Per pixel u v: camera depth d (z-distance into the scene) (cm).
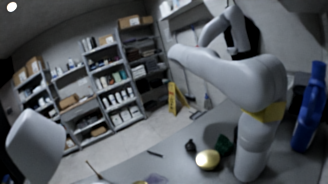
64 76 196.7
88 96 213.8
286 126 35.9
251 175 23.8
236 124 50.2
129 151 178.1
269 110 17.4
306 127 20.5
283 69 15.2
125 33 244.5
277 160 26.3
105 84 212.5
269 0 65.1
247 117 23.3
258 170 22.8
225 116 58.0
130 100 236.0
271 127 18.3
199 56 31.6
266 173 24.8
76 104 184.0
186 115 235.0
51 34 161.2
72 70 186.3
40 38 147.9
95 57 224.2
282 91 15.8
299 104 35.4
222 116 58.8
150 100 287.9
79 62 208.8
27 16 72.4
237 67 18.1
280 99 17.3
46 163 13.7
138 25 223.3
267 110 17.4
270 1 64.8
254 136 19.7
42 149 14.2
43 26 131.7
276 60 15.9
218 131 50.2
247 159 22.7
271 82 14.4
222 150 37.5
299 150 22.8
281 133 34.6
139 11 247.0
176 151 46.7
